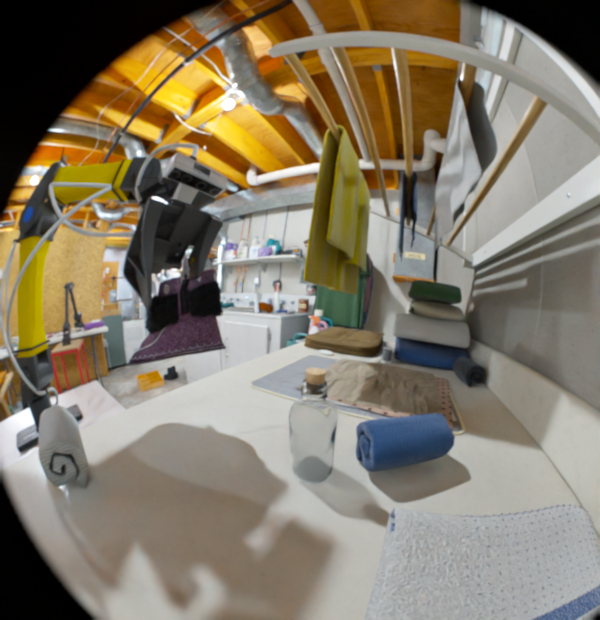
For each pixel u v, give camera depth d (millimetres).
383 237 1912
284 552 91
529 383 257
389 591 56
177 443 166
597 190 62
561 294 200
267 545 94
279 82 455
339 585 71
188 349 178
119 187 116
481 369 414
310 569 81
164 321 170
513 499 123
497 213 411
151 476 112
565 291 189
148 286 149
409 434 168
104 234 127
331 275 446
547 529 61
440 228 274
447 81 418
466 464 186
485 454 199
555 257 204
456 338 519
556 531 55
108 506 57
